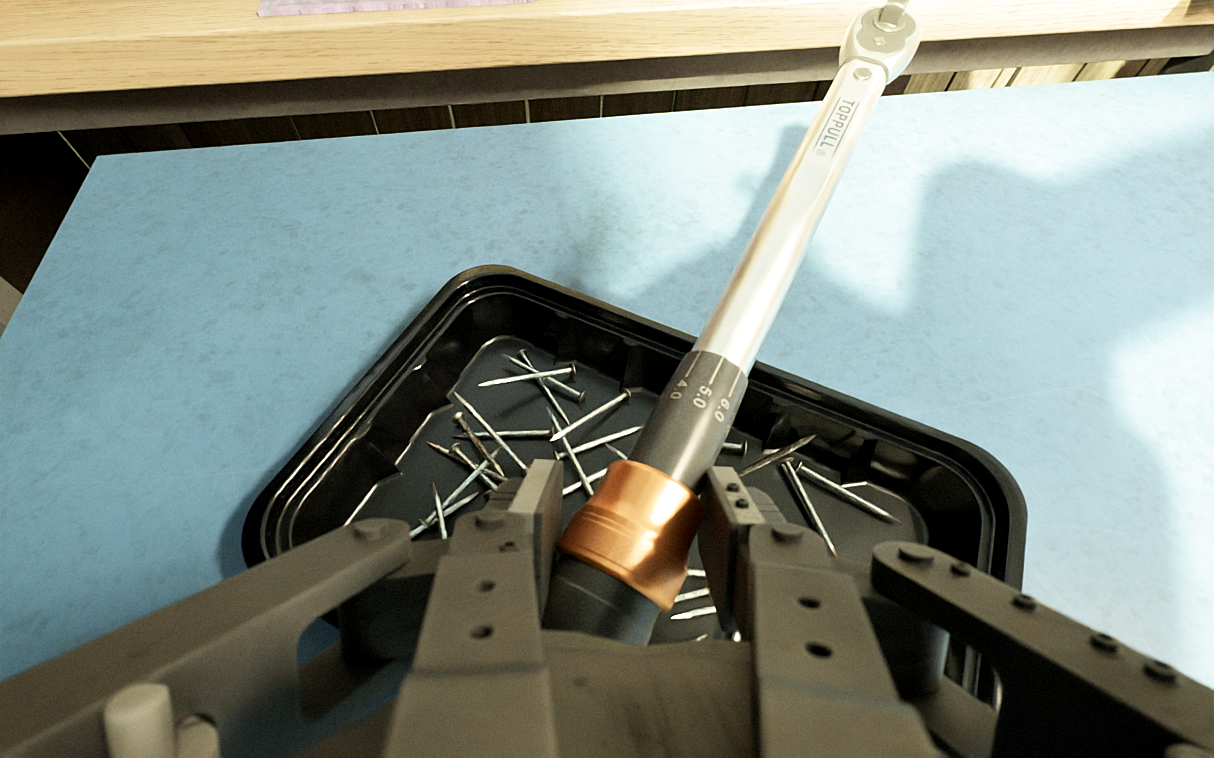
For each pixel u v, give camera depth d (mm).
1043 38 512
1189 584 216
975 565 197
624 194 338
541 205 331
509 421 250
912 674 84
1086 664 62
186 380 261
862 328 283
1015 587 185
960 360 273
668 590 117
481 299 262
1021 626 69
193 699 61
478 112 1058
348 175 344
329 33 390
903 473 227
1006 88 408
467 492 231
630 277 301
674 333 242
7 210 866
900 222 327
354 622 87
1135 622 208
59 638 201
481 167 350
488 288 264
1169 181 351
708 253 311
